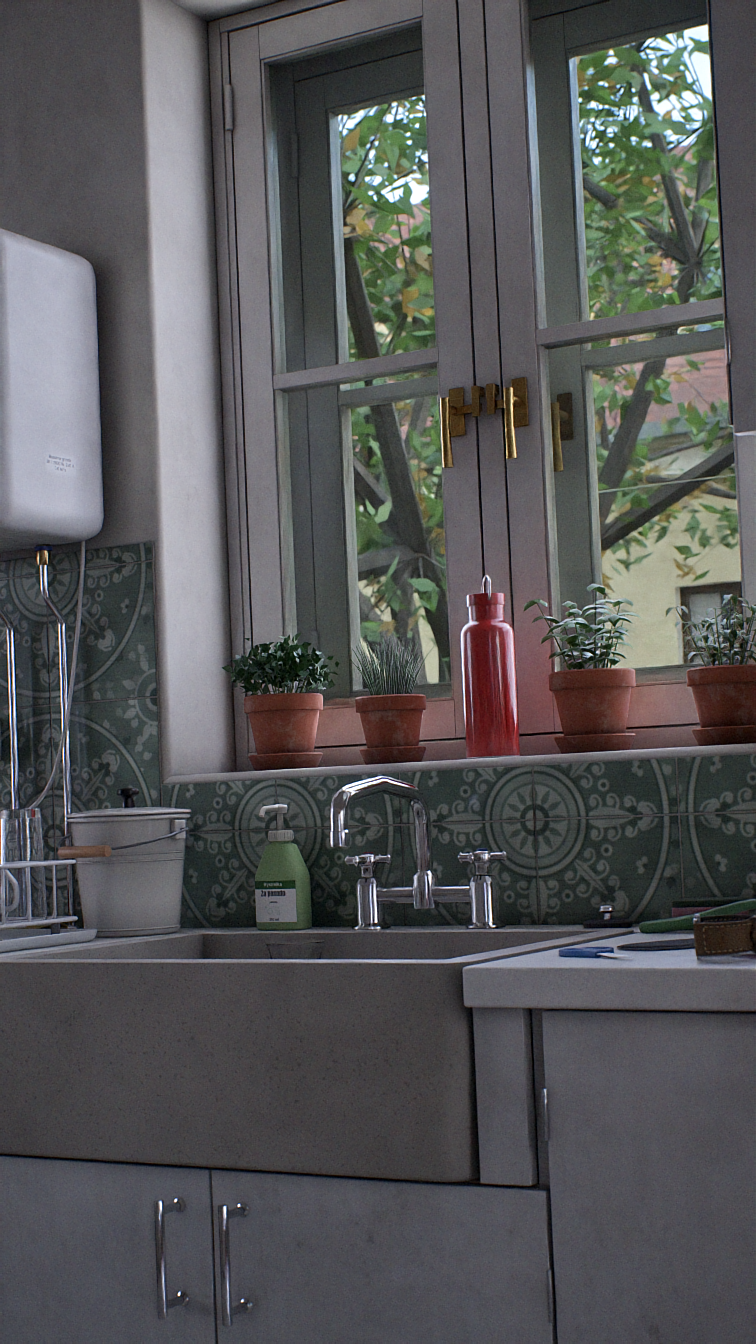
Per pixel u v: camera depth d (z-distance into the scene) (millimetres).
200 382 3034
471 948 2446
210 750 2990
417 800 2571
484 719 2685
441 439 2835
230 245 3084
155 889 2708
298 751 2857
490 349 2849
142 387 2942
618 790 2535
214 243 3093
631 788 2526
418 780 2682
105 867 2698
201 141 3081
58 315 2867
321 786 2759
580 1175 1919
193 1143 2133
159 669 2910
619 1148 1900
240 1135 2103
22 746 3030
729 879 2457
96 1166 2213
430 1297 1997
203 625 2997
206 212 3080
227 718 3035
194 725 2959
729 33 2146
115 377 2968
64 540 2912
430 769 2677
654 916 2505
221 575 3047
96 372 2939
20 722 3033
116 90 2985
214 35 3106
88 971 2205
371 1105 2022
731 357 2133
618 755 2542
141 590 2926
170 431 2957
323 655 2933
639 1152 1890
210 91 3107
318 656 2891
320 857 2756
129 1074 2176
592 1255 1910
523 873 2599
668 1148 1875
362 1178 2047
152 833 2704
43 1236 2247
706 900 2369
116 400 2966
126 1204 2191
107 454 2971
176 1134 2144
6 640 3053
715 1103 1853
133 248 2959
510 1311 1952
